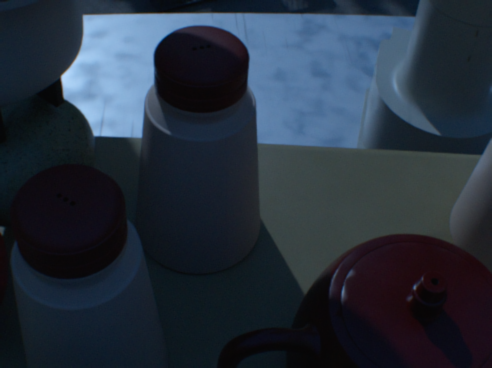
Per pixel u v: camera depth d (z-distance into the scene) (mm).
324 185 397
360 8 1761
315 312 287
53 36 290
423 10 581
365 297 284
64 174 244
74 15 300
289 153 411
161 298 344
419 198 395
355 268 294
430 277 271
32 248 228
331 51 796
